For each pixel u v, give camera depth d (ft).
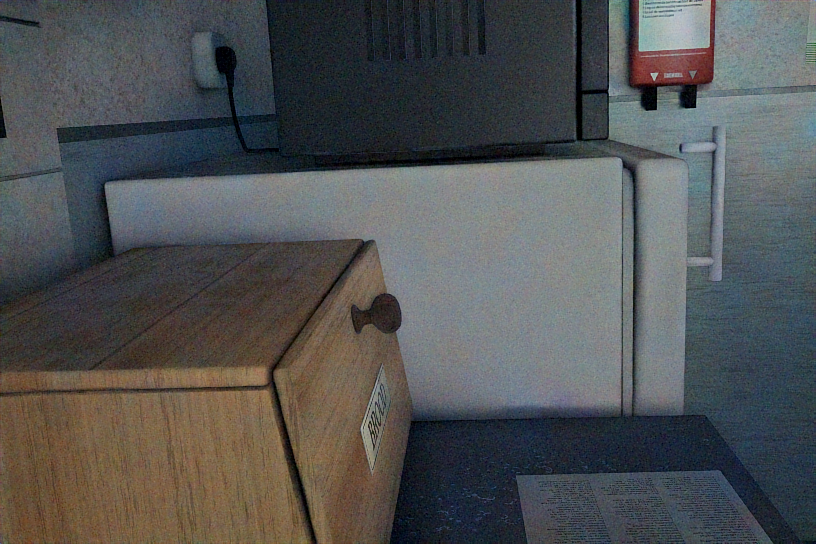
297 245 2.316
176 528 1.303
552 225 2.498
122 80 2.978
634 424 2.440
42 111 2.357
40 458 1.293
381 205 2.522
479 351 2.604
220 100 4.148
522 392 2.624
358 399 1.691
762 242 5.813
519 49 2.548
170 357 1.302
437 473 2.187
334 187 2.521
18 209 2.214
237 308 1.605
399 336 2.612
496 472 2.174
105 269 2.102
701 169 5.732
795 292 5.875
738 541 1.780
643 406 2.608
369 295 2.078
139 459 1.280
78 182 2.616
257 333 1.416
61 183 2.451
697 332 5.991
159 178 2.573
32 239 2.278
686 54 5.439
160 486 1.288
